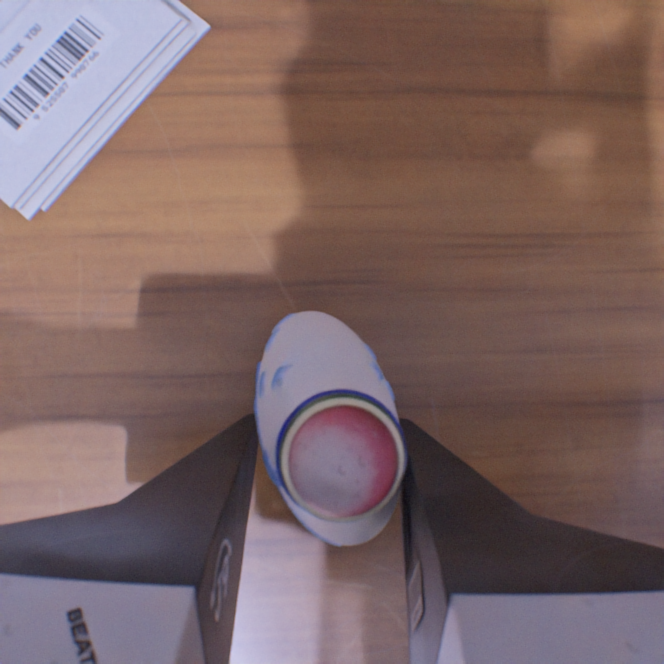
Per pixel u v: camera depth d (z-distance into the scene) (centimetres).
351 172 14.6
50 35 13.7
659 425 15.0
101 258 14.2
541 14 15.0
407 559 10.8
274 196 14.5
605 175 15.0
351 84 14.6
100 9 13.8
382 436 7.8
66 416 14.1
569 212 14.9
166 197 14.3
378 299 14.6
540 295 14.9
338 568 14.5
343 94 14.6
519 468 14.8
